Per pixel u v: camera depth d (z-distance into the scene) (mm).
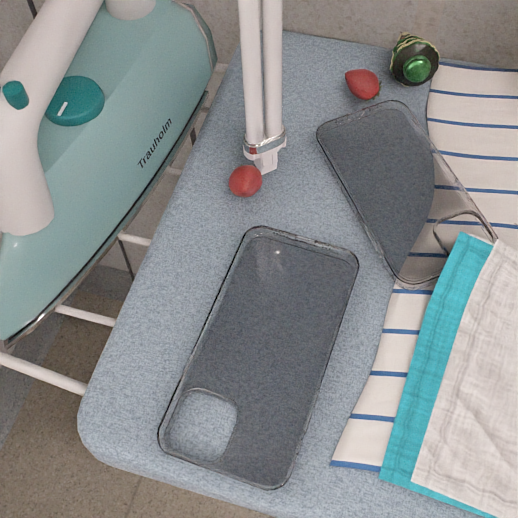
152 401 405
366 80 500
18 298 429
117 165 461
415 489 369
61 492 1239
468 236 423
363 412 395
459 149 491
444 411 390
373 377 406
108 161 454
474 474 371
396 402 397
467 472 372
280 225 466
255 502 378
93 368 1361
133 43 482
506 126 501
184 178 492
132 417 401
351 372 409
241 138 508
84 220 449
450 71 532
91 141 444
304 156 496
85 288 1454
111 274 1378
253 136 451
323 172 488
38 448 1282
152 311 436
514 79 525
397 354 413
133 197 487
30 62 384
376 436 387
